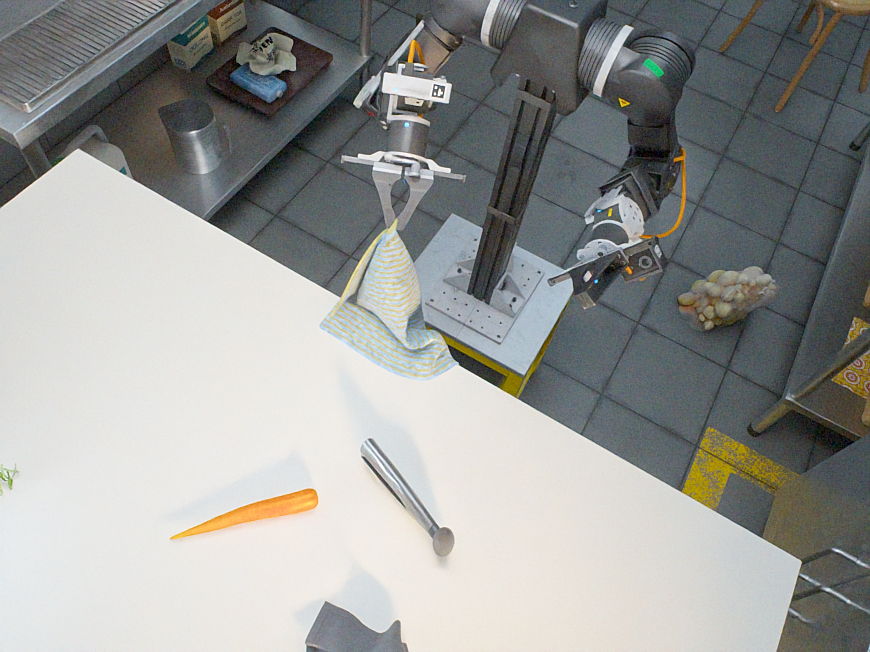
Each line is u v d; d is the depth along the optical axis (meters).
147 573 0.951
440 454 1.076
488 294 1.580
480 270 1.545
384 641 0.896
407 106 0.970
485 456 1.081
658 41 0.977
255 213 2.309
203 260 1.231
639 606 0.982
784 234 2.455
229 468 1.038
